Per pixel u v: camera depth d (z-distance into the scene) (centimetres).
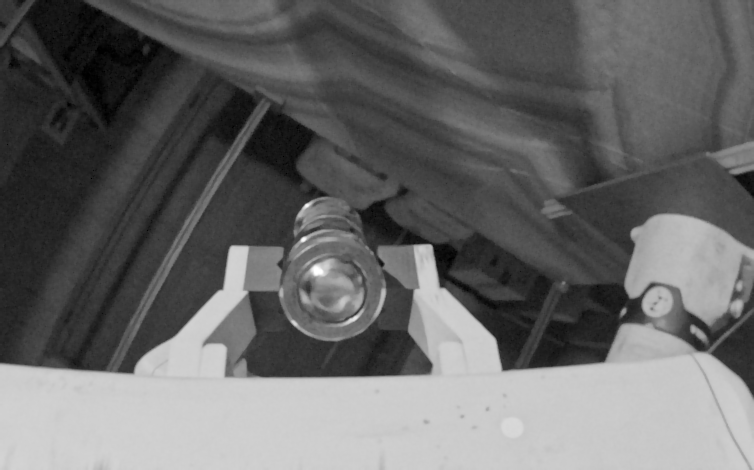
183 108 324.9
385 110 84.4
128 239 314.0
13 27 91.1
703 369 11.8
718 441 10.4
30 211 293.0
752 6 32.4
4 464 9.1
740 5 33.1
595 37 46.6
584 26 46.1
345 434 10.5
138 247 315.5
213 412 10.6
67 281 297.8
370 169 236.9
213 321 13.1
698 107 46.7
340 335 13.2
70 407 10.3
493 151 79.1
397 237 362.3
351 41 69.8
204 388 11.0
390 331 356.8
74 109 277.1
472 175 90.7
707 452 10.3
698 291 58.2
